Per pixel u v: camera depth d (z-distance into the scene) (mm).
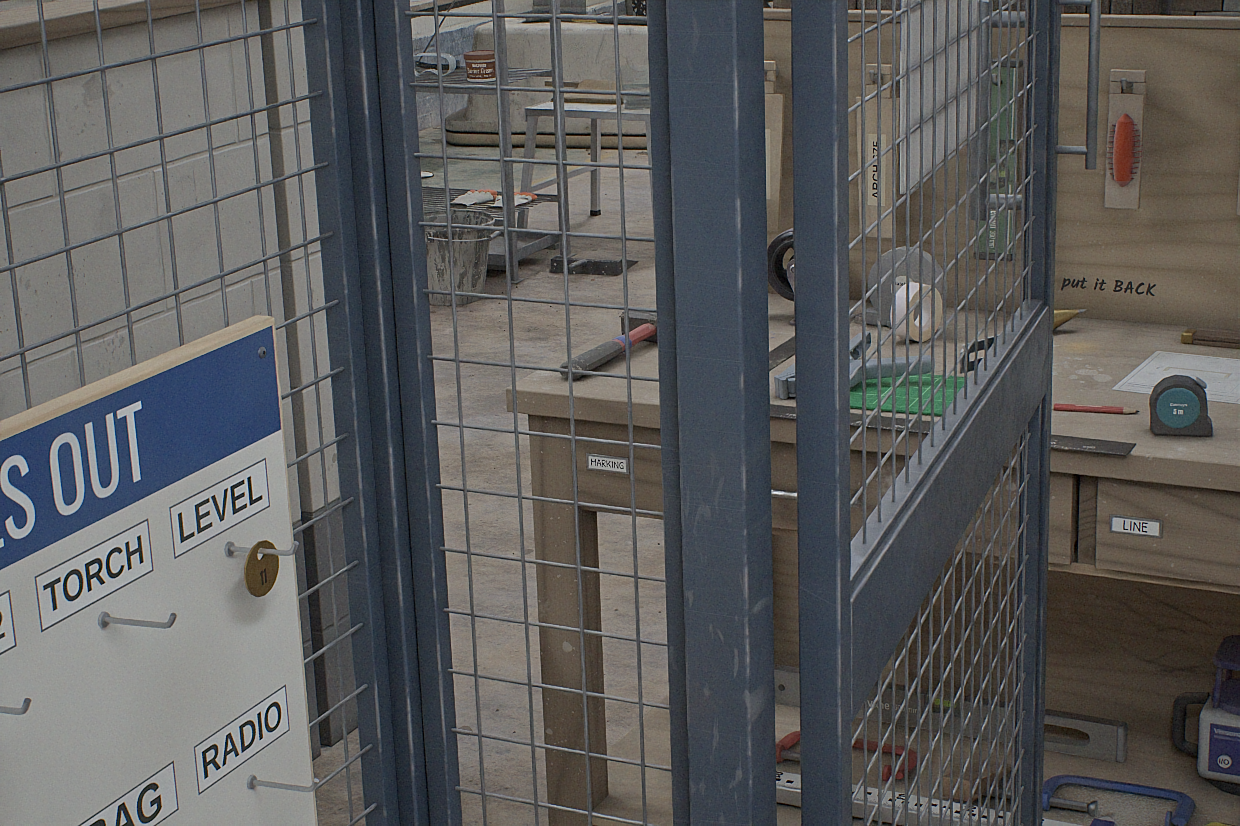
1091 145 2358
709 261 1463
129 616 1353
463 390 6135
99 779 1342
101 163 3220
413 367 1610
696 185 1451
